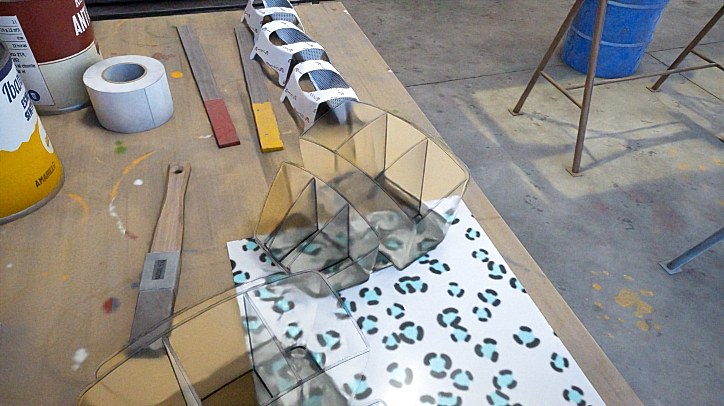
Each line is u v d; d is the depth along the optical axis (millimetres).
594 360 383
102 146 540
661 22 3108
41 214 464
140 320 376
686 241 1761
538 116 2294
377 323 394
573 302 1548
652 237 1768
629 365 1403
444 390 357
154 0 815
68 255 431
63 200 479
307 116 562
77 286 409
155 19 766
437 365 371
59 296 401
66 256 430
